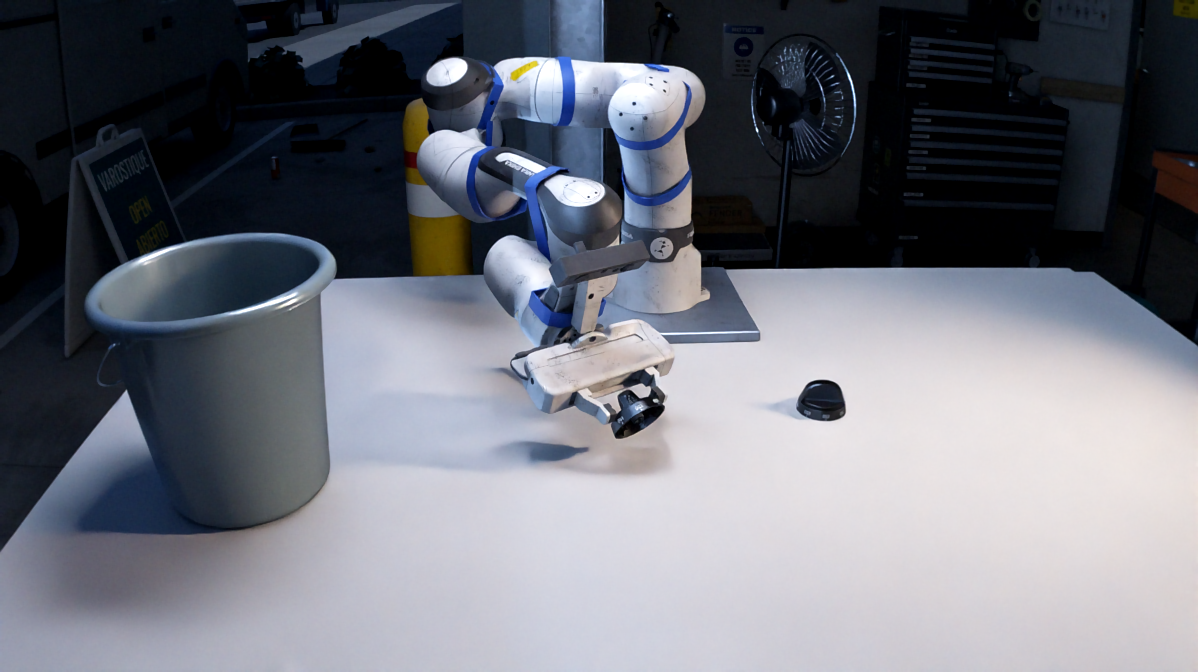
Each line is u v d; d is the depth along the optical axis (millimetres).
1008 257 4217
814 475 991
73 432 2524
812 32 3869
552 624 764
